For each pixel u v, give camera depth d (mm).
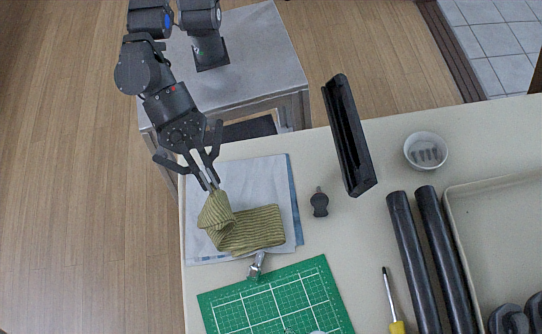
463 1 2092
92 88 2029
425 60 1902
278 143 977
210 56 1111
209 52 1101
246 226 869
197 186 938
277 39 1162
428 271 796
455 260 767
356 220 866
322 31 2052
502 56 1879
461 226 829
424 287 744
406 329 746
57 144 1879
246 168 948
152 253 1569
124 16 2286
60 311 1479
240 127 1487
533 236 795
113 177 1755
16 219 1700
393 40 1982
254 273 811
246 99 1068
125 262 1560
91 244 1610
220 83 1102
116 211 1673
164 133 782
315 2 2167
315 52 1986
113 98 1977
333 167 932
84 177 1771
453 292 732
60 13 2402
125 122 1895
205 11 1022
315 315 778
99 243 1609
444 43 1936
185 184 946
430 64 1888
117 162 1791
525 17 2008
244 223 873
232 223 847
